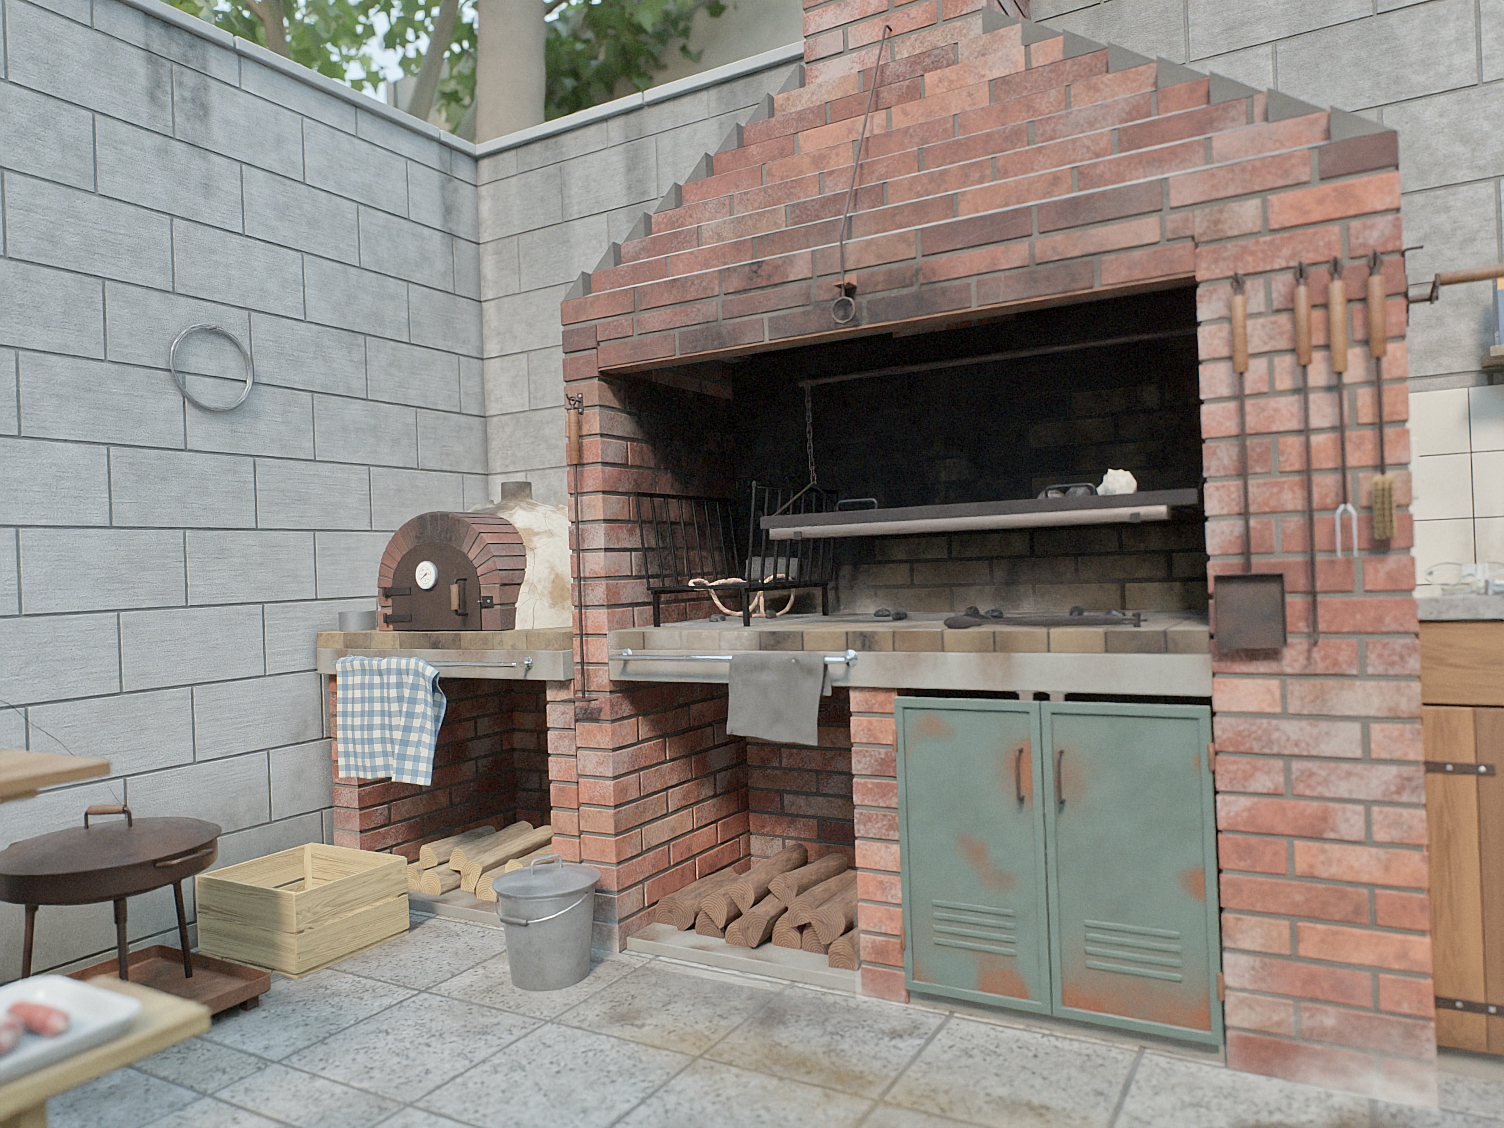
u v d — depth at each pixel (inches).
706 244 103.98
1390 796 72.93
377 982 101.83
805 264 94.99
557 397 148.16
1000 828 86.60
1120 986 81.99
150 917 109.59
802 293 95.16
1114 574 108.03
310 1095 79.80
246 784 119.62
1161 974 80.31
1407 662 72.32
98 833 91.87
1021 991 85.88
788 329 96.04
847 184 97.93
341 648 125.26
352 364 134.49
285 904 103.90
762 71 130.79
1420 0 96.13
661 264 104.91
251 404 121.86
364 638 123.12
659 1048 85.63
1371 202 72.89
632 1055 84.35
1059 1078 78.09
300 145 128.88
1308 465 73.71
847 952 96.85
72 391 104.71
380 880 112.24
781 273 96.20
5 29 100.65
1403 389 72.10
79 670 104.34
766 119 107.54
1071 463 110.26
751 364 129.22
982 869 87.43
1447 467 95.42
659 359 103.40
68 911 102.67
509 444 152.84
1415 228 96.65
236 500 119.74
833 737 124.44
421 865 127.68
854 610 122.76
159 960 105.97
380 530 137.62
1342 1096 73.99
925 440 118.04
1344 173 73.71
